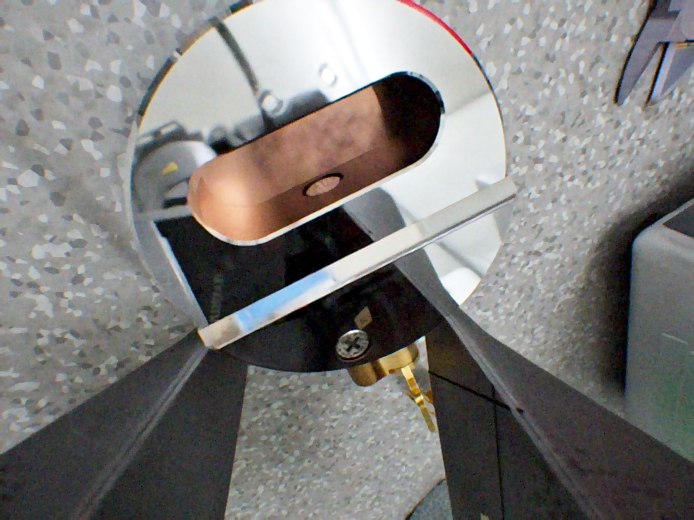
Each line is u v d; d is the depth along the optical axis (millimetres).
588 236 159
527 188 134
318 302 76
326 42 60
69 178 84
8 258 87
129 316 105
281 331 77
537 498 52
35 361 101
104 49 76
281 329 76
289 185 88
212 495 78
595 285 179
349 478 186
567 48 112
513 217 138
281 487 169
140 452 52
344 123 85
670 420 192
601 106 128
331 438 165
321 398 150
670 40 112
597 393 240
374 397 161
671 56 124
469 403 75
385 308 82
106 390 62
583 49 114
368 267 77
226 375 84
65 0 70
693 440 184
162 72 56
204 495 74
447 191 78
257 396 137
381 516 217
